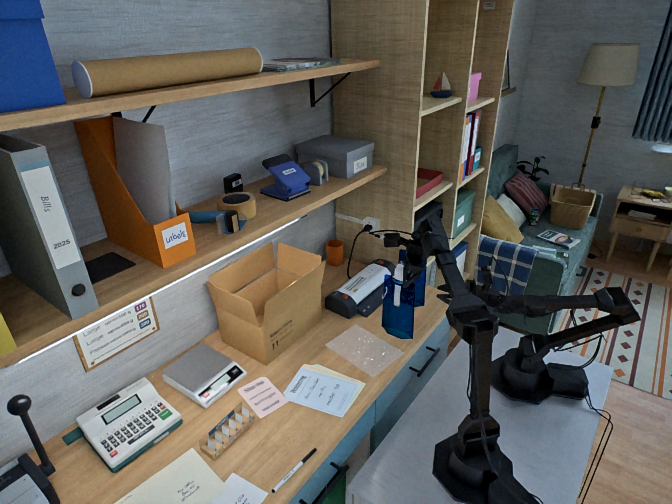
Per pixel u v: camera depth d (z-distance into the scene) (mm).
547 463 1164
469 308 1077
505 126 3719
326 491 1097
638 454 2014
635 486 1878
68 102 781
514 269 2550
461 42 1761
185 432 1149
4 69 686
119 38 1033
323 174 1473
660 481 1896
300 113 1609
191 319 1447
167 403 1187
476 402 1051
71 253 780
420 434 1254
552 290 2488
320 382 1294
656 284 3271
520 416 1303
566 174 3906
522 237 2963
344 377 1311
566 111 3713
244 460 1072
